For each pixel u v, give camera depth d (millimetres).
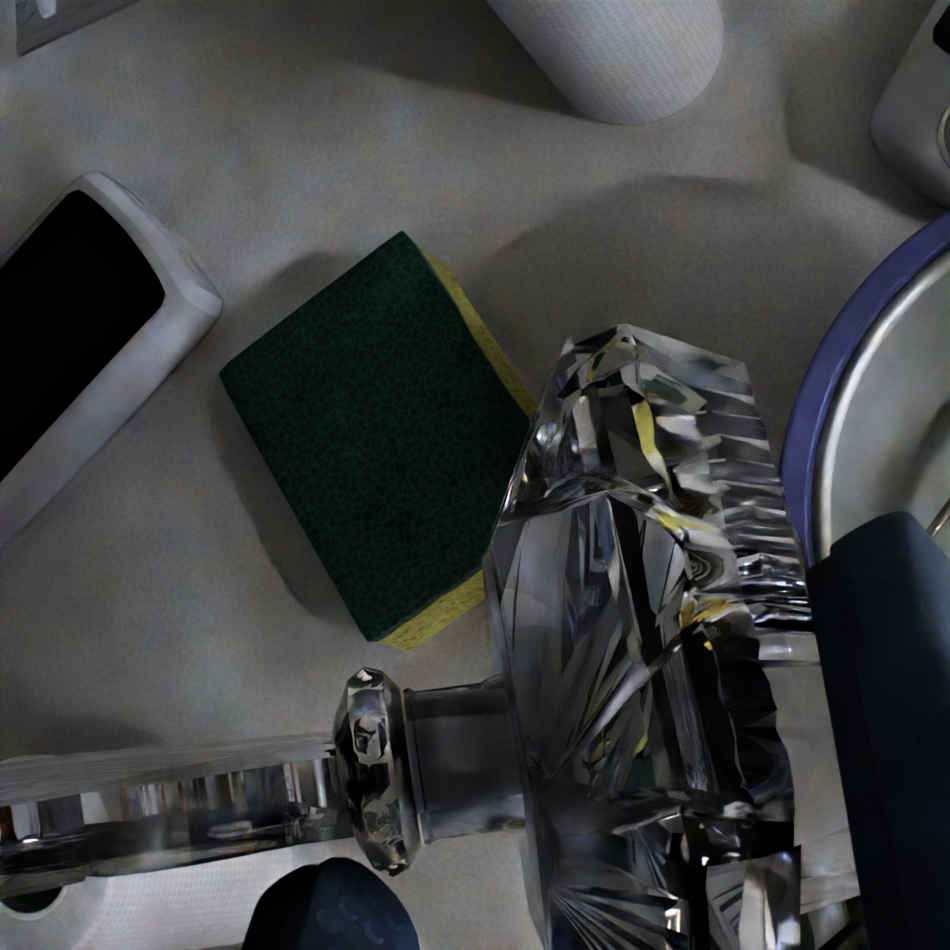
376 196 383
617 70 330
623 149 360
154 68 419
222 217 399
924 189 321
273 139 398
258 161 399
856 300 248
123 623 386
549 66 336
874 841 101
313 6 403
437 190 377
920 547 130
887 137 317
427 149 380
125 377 380
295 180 393
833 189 339
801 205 341
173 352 385
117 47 426
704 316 345
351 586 338
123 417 391
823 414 247
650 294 350
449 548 331
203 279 386
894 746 106
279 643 368
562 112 368
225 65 409
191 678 376
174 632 380
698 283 347
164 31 420
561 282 359
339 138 390
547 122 369
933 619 120
